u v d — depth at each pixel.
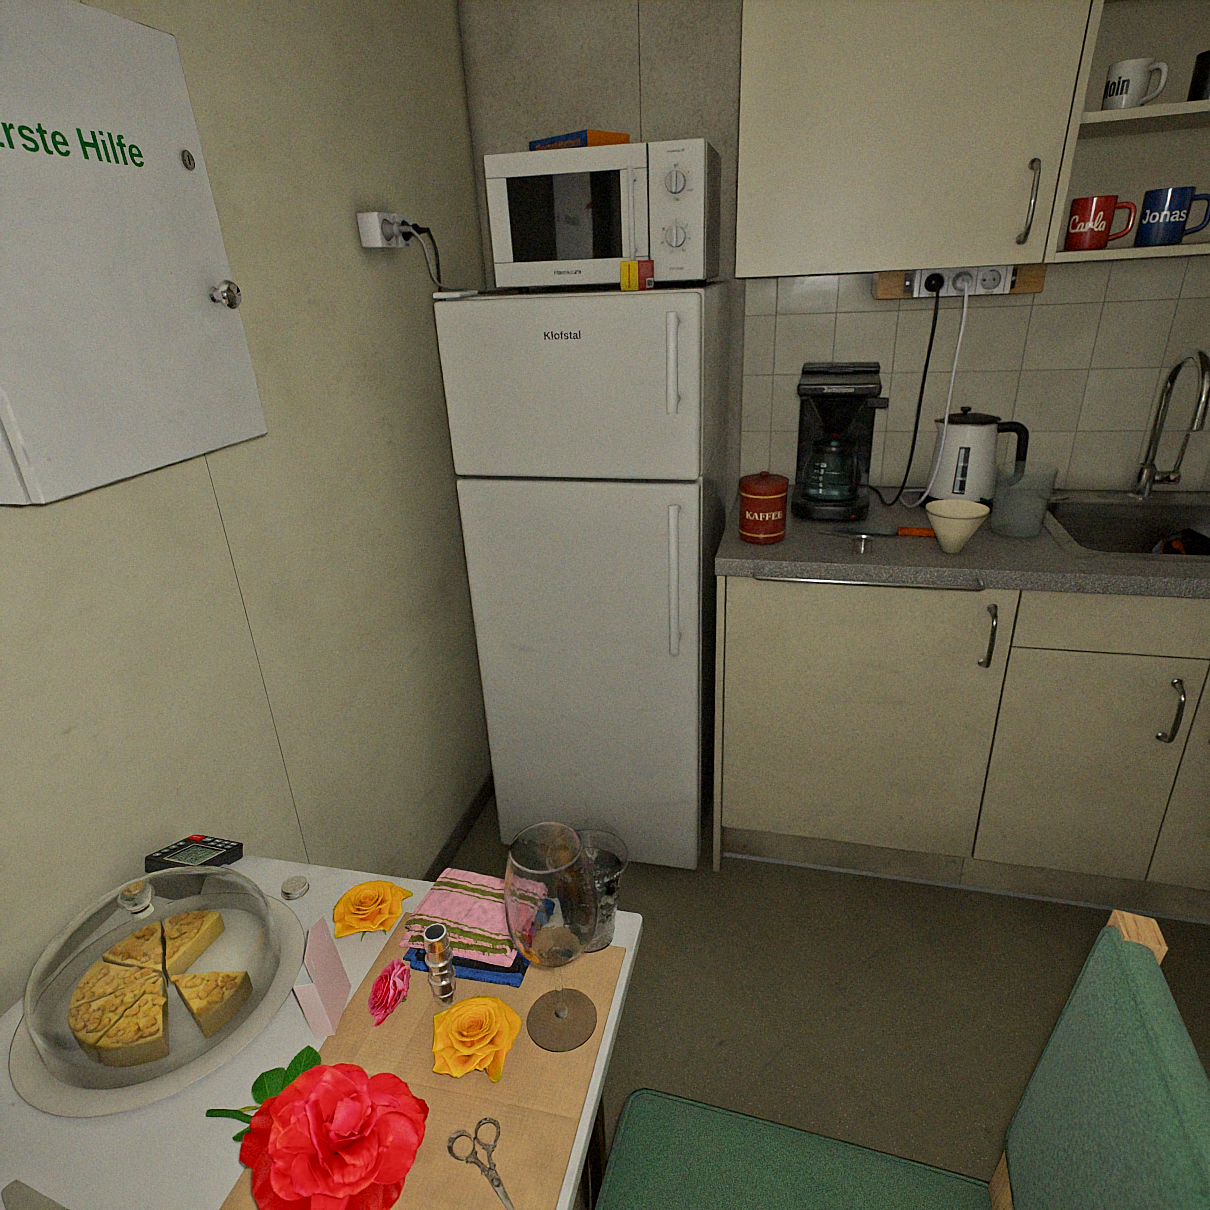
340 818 1.620
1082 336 1.886
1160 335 1.850
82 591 1.011
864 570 1.617
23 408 0.768
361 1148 0.691
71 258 0.808
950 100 1.506
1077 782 1.739
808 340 2.029
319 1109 0.708
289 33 1.340
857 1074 1.563
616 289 1.701
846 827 1.931
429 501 1.919
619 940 0.970
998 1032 1.636
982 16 1.448
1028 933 1.864
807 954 1.829
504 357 1.599
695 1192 0.937
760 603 1.744
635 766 1.940
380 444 1.684
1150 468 1.893
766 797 1.951
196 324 0.971
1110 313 1.855
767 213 1.652
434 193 1.859
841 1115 1.492
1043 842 1.819
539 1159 0.737
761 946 1.854
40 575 0.955
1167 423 1.919
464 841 2.236
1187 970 1.760
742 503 1.743
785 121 1.580
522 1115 0.775
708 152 1.568
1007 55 1.461
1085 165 1.738
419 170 1.785
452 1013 0.829
